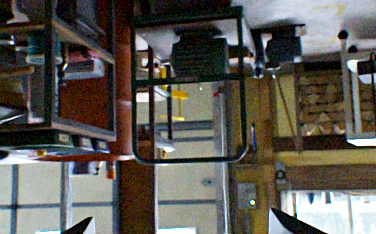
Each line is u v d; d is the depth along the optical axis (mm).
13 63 2175
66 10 2124
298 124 4464
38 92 2112
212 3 2983
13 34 1886
